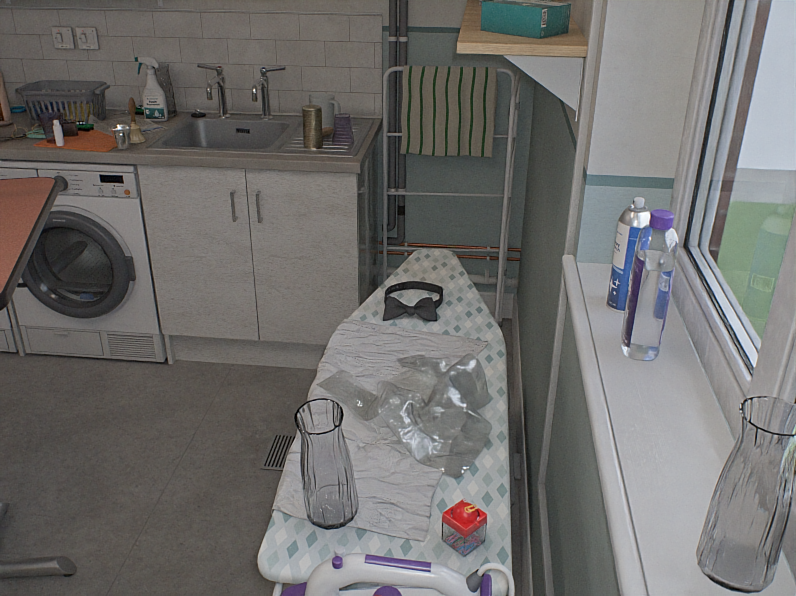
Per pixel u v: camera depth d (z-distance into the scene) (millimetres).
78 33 3209
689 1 1326
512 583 924
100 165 2835
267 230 2883
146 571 2250
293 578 1087
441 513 1191
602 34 1384
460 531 1097
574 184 1554
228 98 3276
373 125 3137
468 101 3084
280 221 2861
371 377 1519
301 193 2801
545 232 2287
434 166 3323
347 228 2844
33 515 2447
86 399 3006
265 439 2796
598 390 1165
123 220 2930
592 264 1557
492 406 1439
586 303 1410
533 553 2088
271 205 2835
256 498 2525
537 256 2525
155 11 3145
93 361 3247
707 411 1119
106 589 2190
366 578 933
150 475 2619
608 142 1451
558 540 1589
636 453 1035
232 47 3177
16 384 3092
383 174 3243
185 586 2203
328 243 2880
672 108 1410
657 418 1104
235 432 2831
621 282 1354
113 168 2833
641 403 1136
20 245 1718
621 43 1369
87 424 2866
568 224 1598
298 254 2914
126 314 3121
